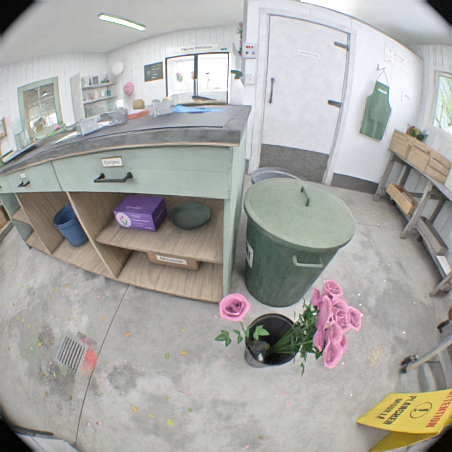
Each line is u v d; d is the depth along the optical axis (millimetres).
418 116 1201
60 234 1082
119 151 402
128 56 2549
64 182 486
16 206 905
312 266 581
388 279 1056
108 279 1032
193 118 431
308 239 579
